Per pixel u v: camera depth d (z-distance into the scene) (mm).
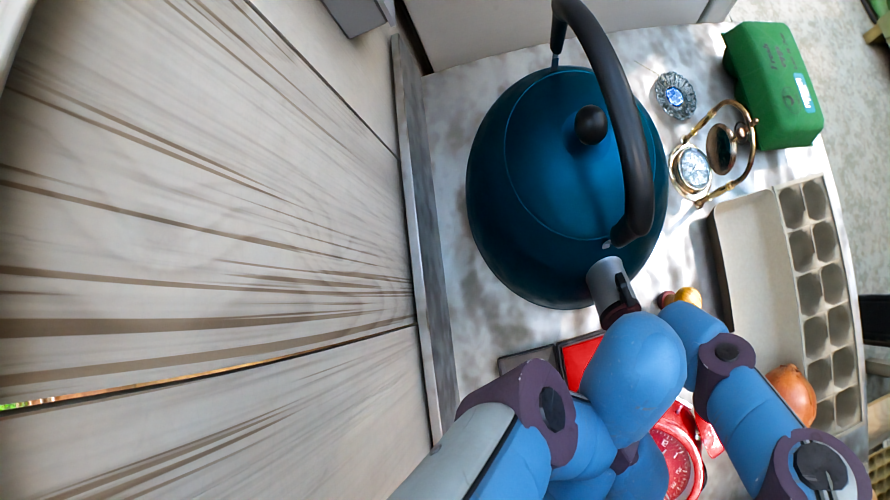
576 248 237
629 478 58
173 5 76
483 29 434
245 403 95
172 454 62
